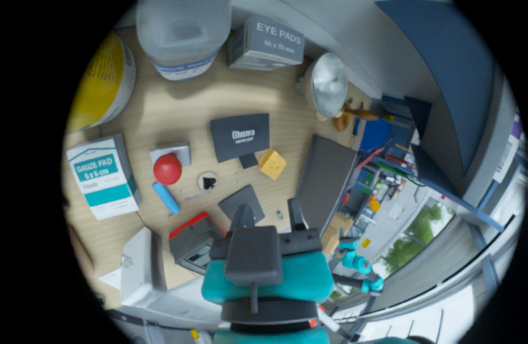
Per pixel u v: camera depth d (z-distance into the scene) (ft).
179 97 0.400
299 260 0.254
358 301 13.758
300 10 0.355
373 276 1.672
